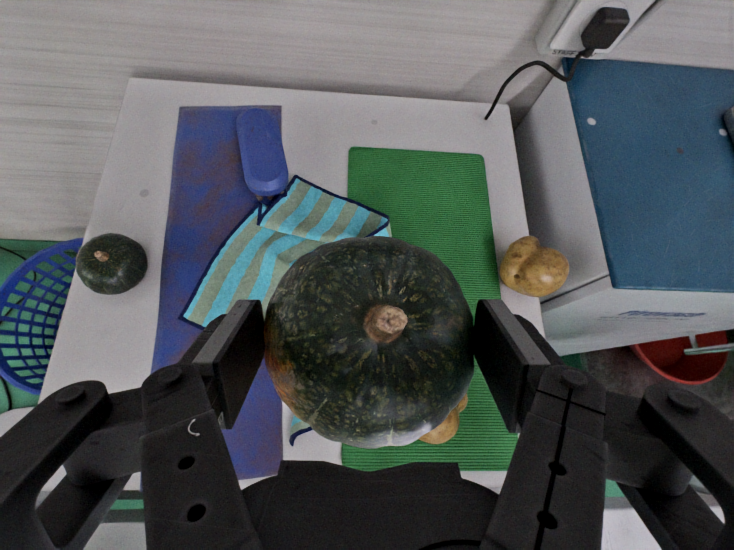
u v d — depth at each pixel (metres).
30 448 0.064
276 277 0.446
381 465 0.396
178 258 0.452
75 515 0.072
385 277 0.108
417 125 0.554
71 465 0.075
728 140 0.501
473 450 0.408
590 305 0.516
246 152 0.452
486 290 0.471
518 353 0.089
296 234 0.462
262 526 0.052
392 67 0.559
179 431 0.061
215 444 0.058
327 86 0.595
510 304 0.472
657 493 0.075
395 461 0.398
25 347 1.057
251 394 0.409
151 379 0.081
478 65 0.554
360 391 0.099
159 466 0.054
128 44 0.527
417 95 0.611
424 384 0.101
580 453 0.055
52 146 0.750
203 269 0.451
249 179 0.445
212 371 0.089
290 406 0.111
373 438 0.105
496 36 0.509
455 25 0.494
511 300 0.474
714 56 0.535
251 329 0.113
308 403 0.103
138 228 0.465
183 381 0.080
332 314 0.103
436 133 0.552
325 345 0.100
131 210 0.472
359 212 0.491
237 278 0.450
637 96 0.514
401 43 0.521
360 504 0.055
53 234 1.175
